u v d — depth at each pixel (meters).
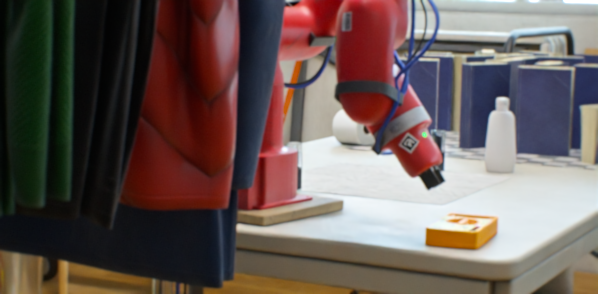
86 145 1.209
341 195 1.986
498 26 4.384
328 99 4.435
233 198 1.499
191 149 1.353
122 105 1.194
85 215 1.235
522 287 1.579
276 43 1.444
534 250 1.605
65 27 1.076
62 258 1.582
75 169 1.209
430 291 1.574
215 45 1.312
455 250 1.578
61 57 1.081
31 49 1.057
